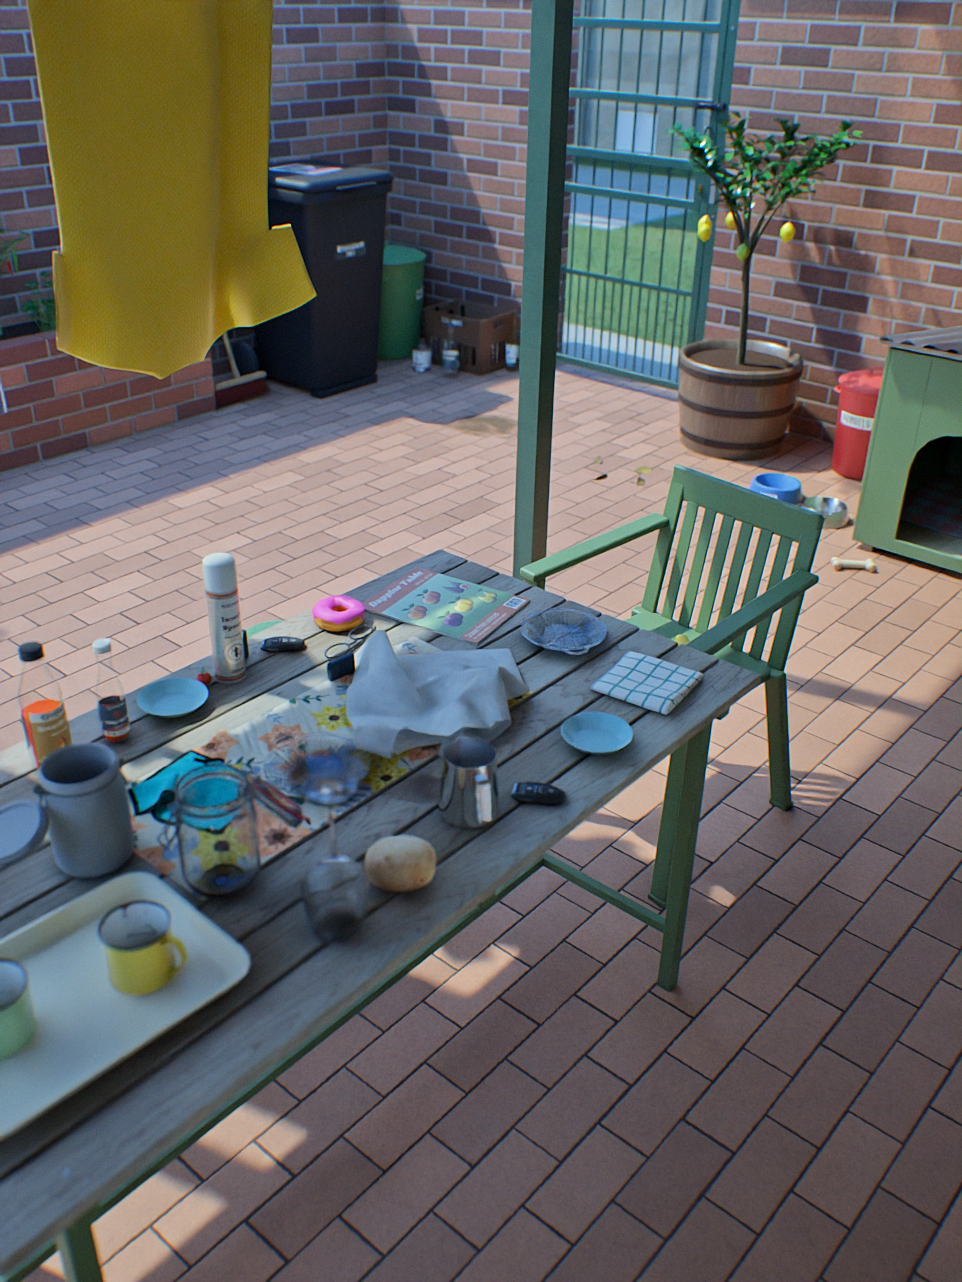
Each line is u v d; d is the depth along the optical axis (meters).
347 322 5.734
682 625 2.952
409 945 1.519
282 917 1.561
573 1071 2.259
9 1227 1.170
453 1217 1.989
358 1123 2.149
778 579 2.735
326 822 1.736
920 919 2.641
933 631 3.819
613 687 2.059
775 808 2.988
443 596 2.365
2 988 1.393
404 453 5.167
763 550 2.752
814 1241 1.961
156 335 2.381
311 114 6.001
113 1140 1.259
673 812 2.563
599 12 13.622
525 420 3.443
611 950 2.542
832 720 3.349
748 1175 2.068
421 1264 1.916
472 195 6.202
